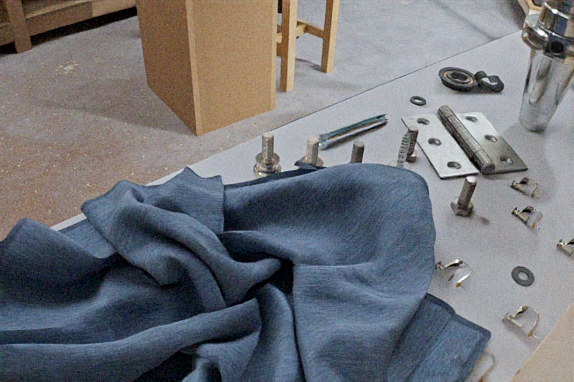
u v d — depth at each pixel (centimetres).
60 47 201.3
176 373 20.8
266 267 23.2
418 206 25.2
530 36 32.8
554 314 23.6
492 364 21.2
